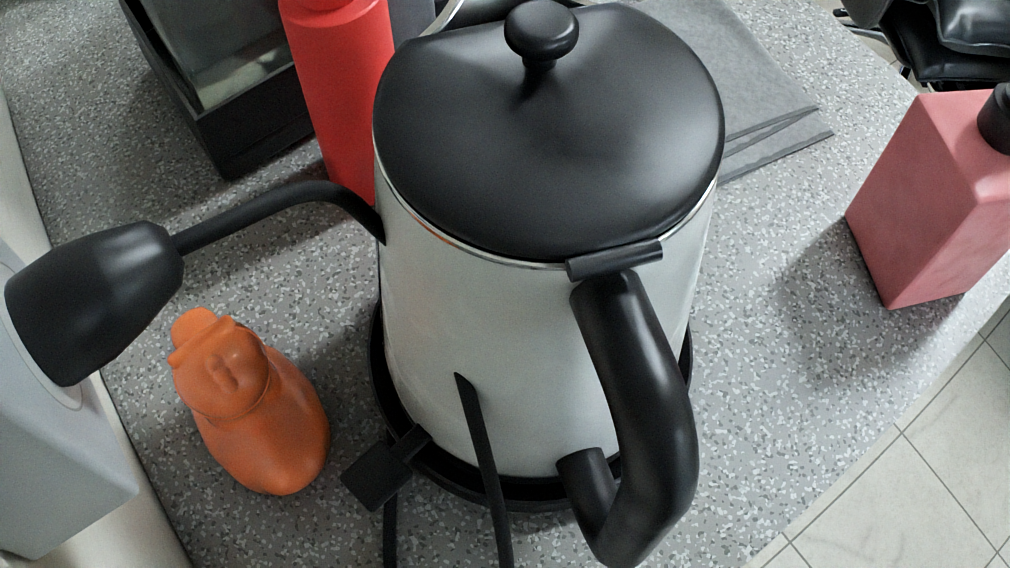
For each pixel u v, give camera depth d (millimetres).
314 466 369
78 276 183
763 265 468
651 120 237
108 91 543
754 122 518
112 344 192
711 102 245
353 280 463
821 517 1272
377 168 254
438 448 385
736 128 515
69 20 589
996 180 346
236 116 448
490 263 230
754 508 396
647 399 210
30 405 160
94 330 185
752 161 504
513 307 245
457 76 245
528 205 223
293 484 364
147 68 553
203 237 207
